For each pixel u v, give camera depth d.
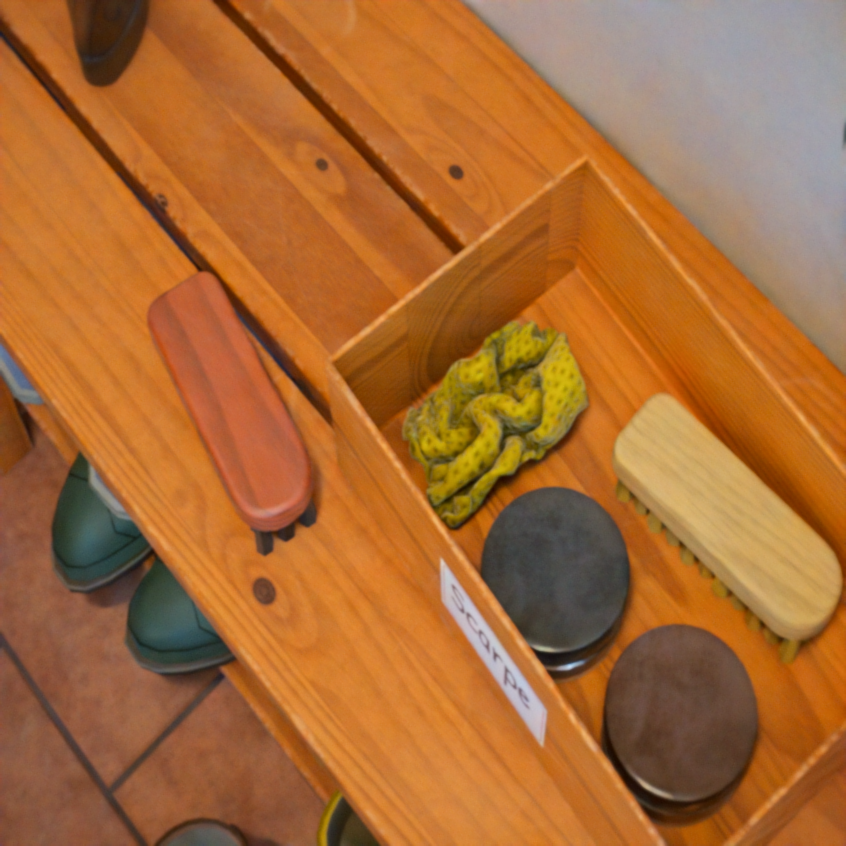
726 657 0.725
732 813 0.728
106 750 1.239
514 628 0.684
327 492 0.811
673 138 0.855
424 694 0.763
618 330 0.842
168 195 0.894
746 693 0.717
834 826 0.728
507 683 0.726
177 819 1.214
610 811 0.680
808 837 0.726
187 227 0.884
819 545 0.741
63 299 0.866
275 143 0.907
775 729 0.745
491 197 0.886
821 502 0.743
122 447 0.825
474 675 0.766
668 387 0.826
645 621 0.771
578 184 0.801
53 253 0.879
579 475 0.806
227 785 1.225
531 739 0.738
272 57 0.950
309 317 0.856
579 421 0.819
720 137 0.819
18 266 0.876
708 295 0.855
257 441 0.778
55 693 1.261
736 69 0.776
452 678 0.766
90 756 1.238
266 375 0.795
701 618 0.771
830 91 0.726
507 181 0.890
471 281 0.788
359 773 0.747
